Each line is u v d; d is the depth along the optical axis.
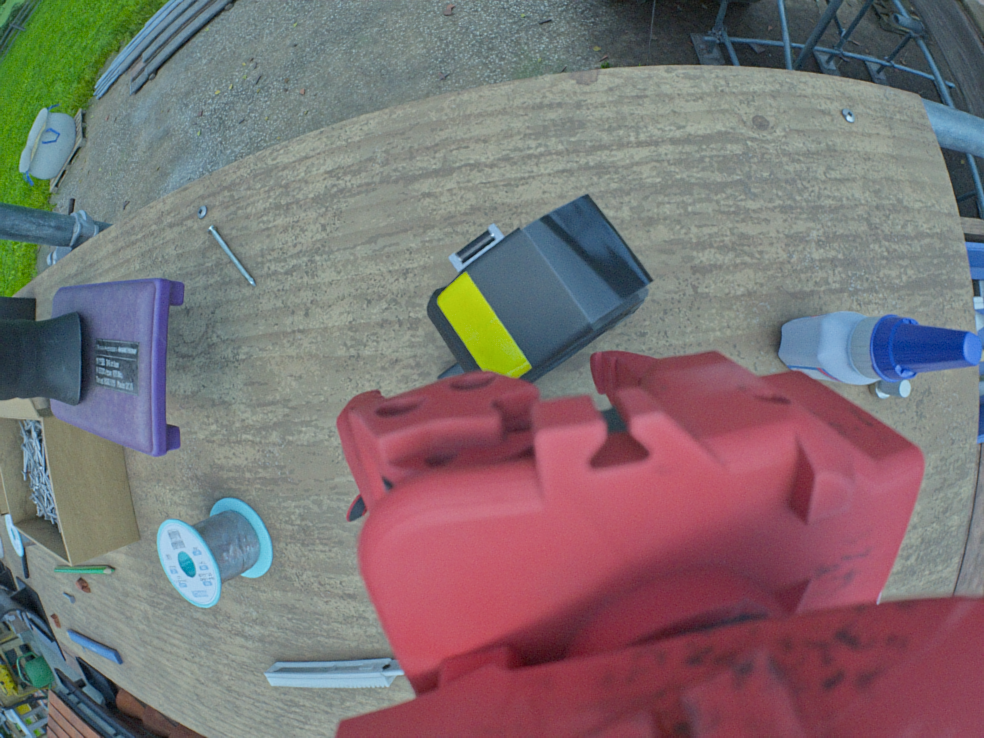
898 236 0.159
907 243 0.158
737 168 0.178
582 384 0.198
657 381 0.051
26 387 0.128
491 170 0.202
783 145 0.172
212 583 0.192
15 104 6.394
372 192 0.215
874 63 2.596
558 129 0.195
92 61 4.962
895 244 0.160
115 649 0.301
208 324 0.241
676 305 0.188
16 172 5.770
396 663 0.218
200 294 0.242
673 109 0.183
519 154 0.199
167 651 0.274
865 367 0.115
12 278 5.646
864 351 0.113
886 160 0.157
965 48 0.508
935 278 0.154
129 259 0.259
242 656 0.251
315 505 0.228
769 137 0.173
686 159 0.183
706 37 2.753
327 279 0.222
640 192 0.189
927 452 0.158
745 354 0.182
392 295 0.214
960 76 0.614
